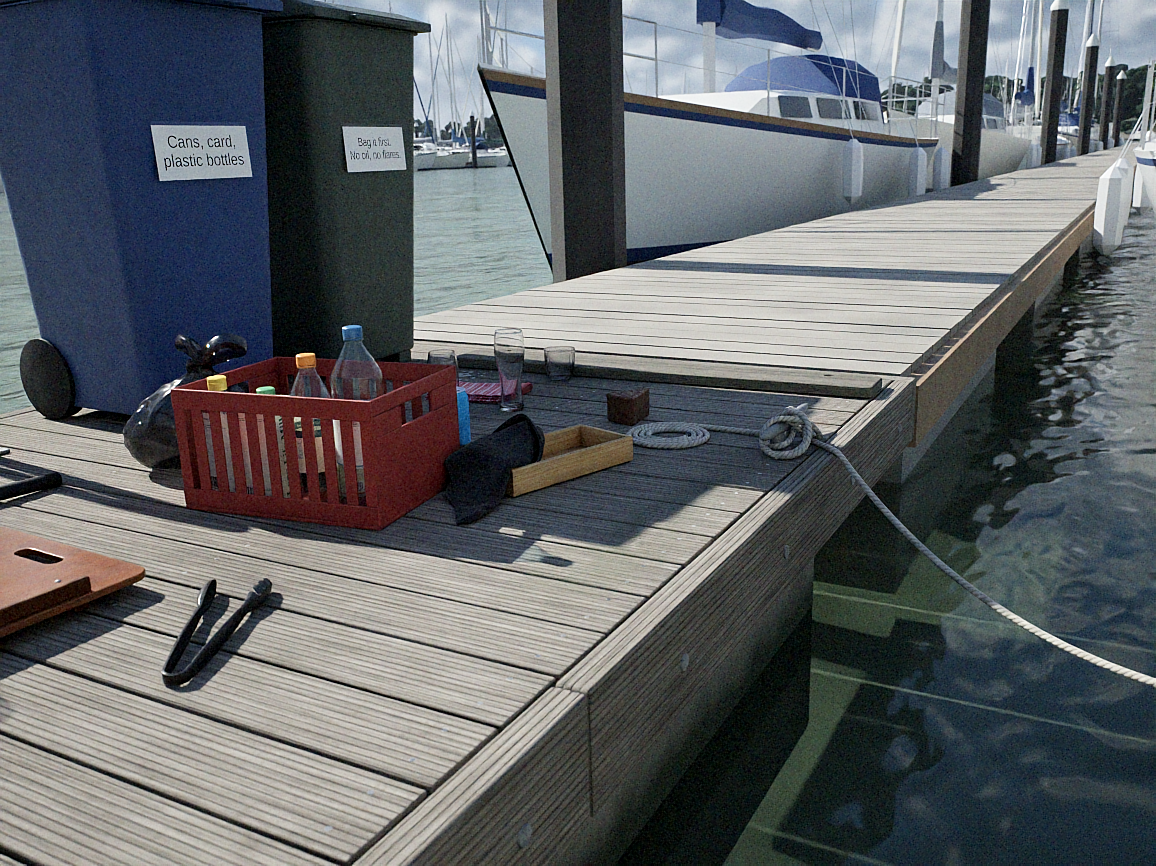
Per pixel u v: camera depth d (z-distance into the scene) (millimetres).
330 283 2773
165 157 2252
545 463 1892
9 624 1324
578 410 2476
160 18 2196
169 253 2308
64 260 2356
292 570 1561
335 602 1444
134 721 1152
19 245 2430
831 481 2044
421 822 961
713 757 2019
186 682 1227
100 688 1227
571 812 1174
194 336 2402
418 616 1392
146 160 2221
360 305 2874
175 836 952
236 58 2379
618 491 1879
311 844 936
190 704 1184
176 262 2328
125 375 2364
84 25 2097
